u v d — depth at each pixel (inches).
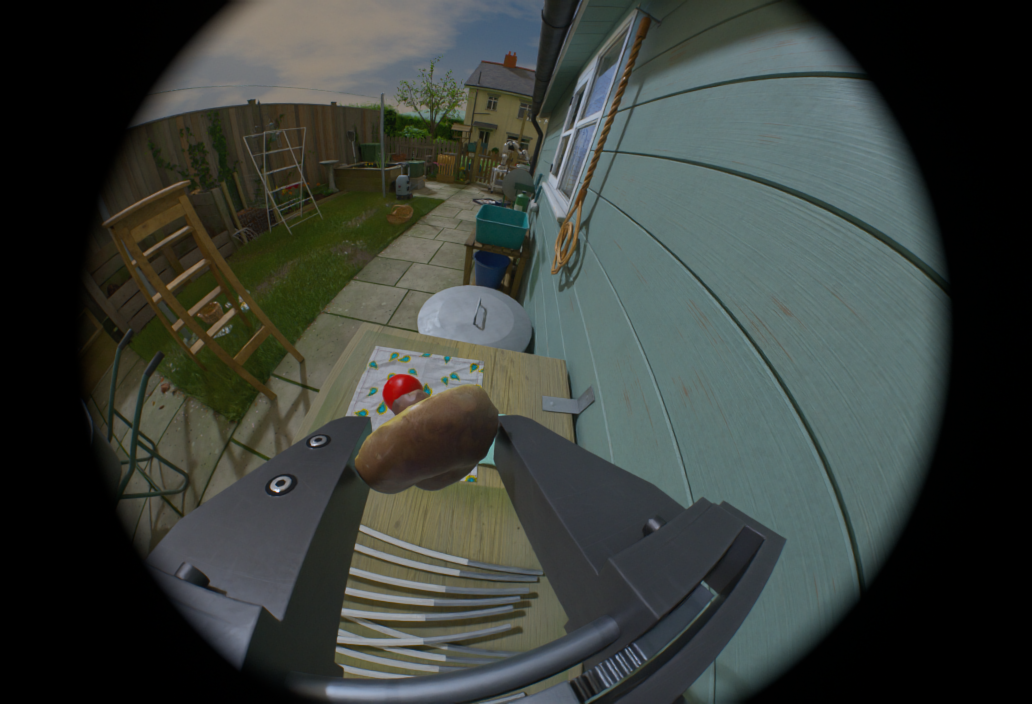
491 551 8.30
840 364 2.19
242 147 54.02
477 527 9.04
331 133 111.29
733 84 3.99
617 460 9.77
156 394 18.12
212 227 51.48
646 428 8.51
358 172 124.49
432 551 7.60
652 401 8.61
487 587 6.98
